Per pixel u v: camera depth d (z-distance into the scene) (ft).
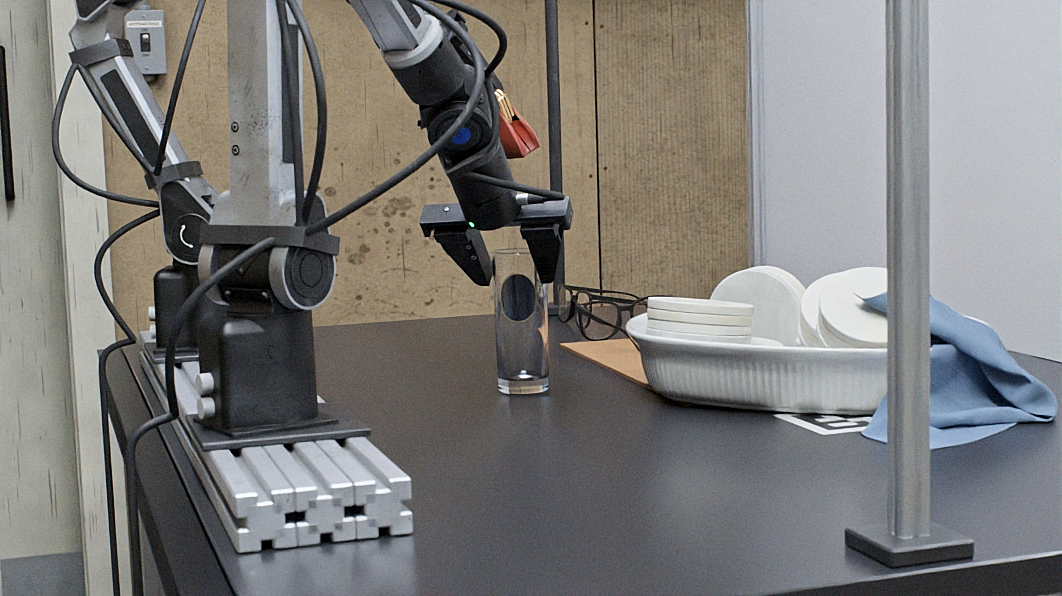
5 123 9.804
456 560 3.333
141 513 4.385
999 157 5.812
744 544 3.386
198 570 3.350
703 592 3.061
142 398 5.458
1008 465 4.029
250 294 3.991
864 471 4.015
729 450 4.309
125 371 6.061
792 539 3.412
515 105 10.353
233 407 3.961
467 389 5.383
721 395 4.824
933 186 6.250
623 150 10.608
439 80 4.537
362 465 3.769
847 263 6.950
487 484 4.004
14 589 10.289
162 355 5.348
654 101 10.636
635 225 10.691
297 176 3.901
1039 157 5.582
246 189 4.020
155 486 4.135
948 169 6.140
